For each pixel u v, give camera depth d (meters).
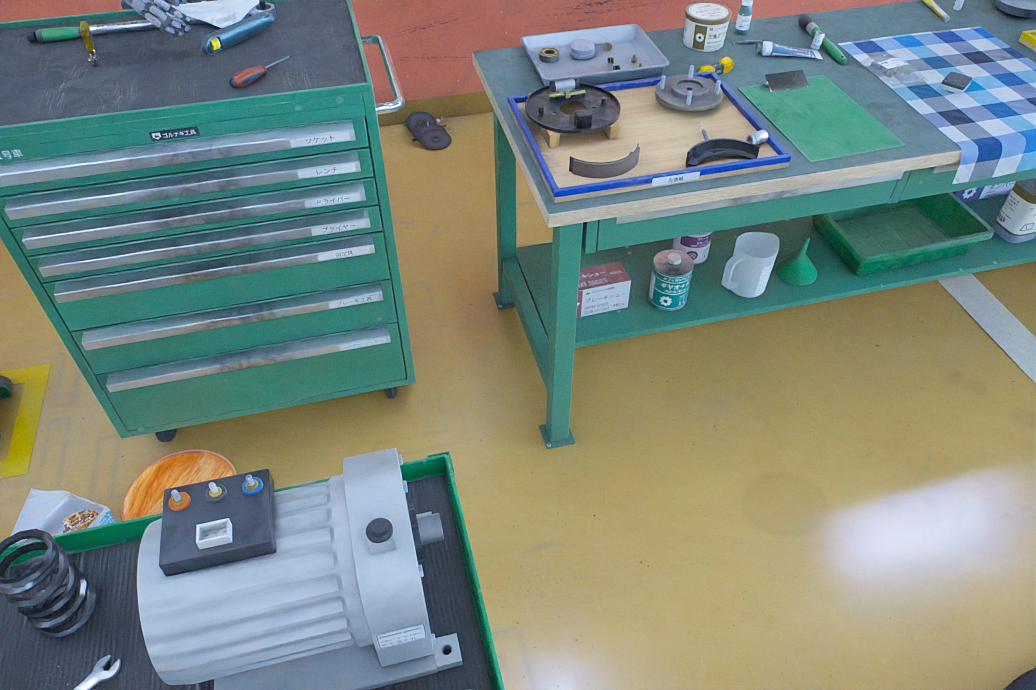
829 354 2.343
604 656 1.707
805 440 2.119
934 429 2.147
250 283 1.720
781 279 2.289
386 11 2.917
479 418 2.167
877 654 1.713
